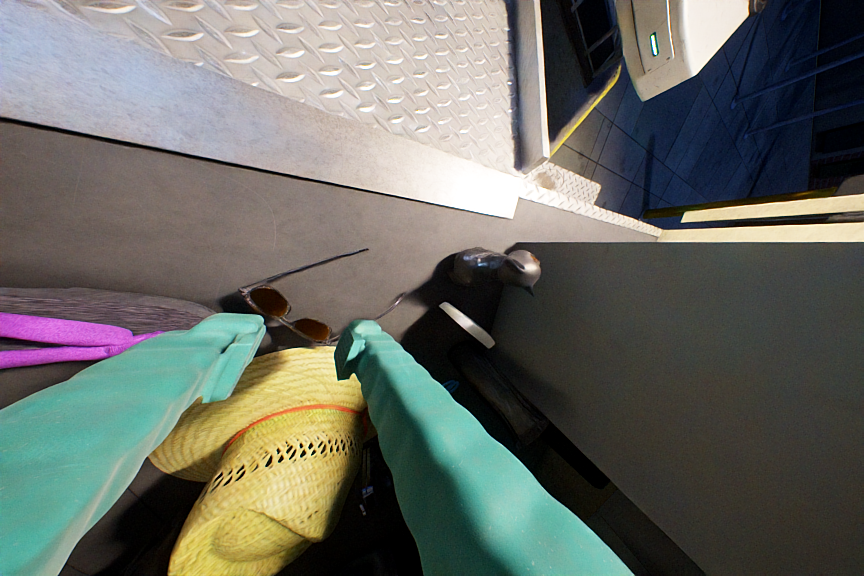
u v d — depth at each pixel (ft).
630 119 3.574
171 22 0.430
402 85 0.685
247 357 0.280
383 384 0.278
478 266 0.854
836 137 9.170
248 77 0.487
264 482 0.564
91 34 0.381
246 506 0.520
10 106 0.375
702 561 0.513
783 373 0.407
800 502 0.393
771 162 8.299
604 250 0.711
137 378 0.176
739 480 0.458
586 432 0.784
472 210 0.910
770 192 10.337
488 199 0.924
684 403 0.537
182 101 0.455
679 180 5.354
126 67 0.409
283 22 0.528
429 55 0.745
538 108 0.867
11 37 0.352
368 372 0.337
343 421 0.841
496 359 1.337
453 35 0.806
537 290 0.998
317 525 0.570
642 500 0.625
